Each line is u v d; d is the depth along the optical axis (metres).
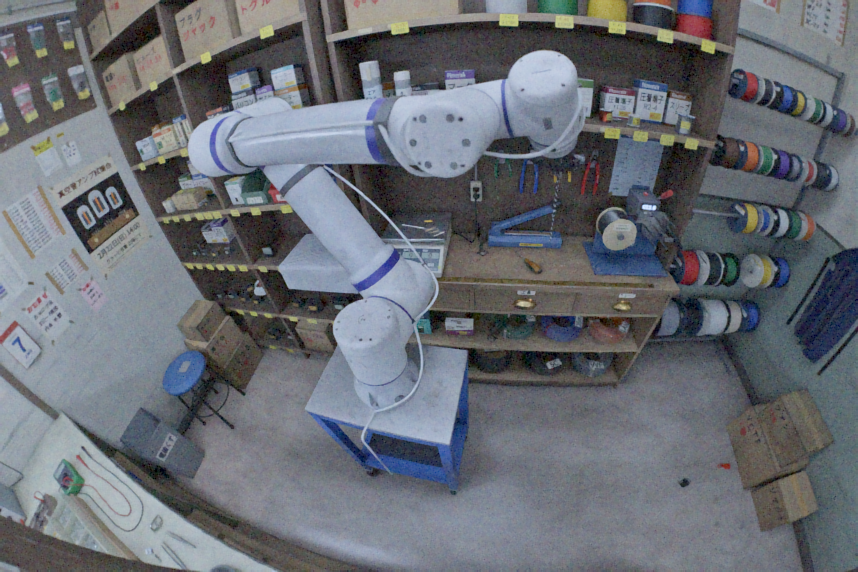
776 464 0.735
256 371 1.779
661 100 0.807
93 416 0.829
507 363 1.588
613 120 0.857
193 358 1.323
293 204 0.695
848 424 0.524
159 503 0.503
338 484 1.231
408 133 0.344
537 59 0.361
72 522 0.328
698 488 0.964
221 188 1.109
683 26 0.578
